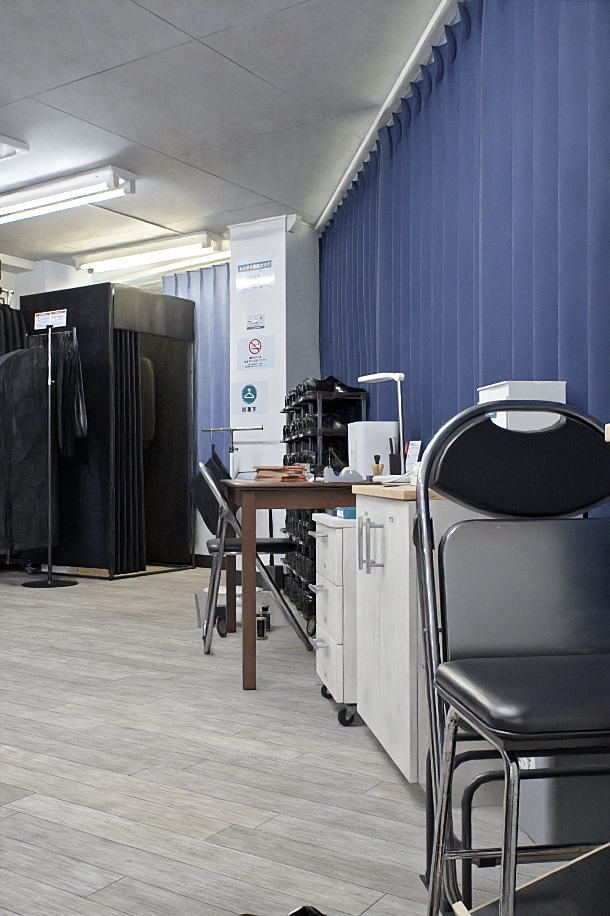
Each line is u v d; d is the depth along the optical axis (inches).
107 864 70.22
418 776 81.01
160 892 65.53
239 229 239.67
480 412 68.30
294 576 232.97
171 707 116.56
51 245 261.81
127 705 117.62
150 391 284.63
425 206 139.14
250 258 237.59
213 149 183.77
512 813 45.93
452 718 56.22
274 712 114.00
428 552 64.84
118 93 156.29
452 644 63.24
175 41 137.39
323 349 237.52
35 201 207.24
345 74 149.06
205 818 79.41
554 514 66.66
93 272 278.40
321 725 108.14
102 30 133.88
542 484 66.90
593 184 81.05
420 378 144.54
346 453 206.99
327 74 149.04
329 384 181.57
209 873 68.59
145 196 215.20
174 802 83.26
